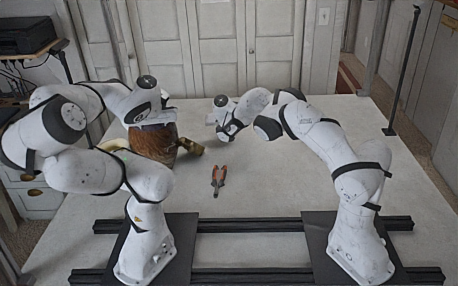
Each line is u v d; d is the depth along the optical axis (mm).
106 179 811
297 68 2222
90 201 1421
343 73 4054
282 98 1113
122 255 1054
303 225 1207
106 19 1907
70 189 746
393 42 3553
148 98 1112
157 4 2029
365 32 4168
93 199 1430
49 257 1188
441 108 2622
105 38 2144
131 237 1069
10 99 2227
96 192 818
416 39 3087
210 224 1236
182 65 2236
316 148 982
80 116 726
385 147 988
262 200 1382
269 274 1060
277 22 2070
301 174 1509
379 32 1907
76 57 2164
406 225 1203
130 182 938
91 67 2247
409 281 1007
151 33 2121
